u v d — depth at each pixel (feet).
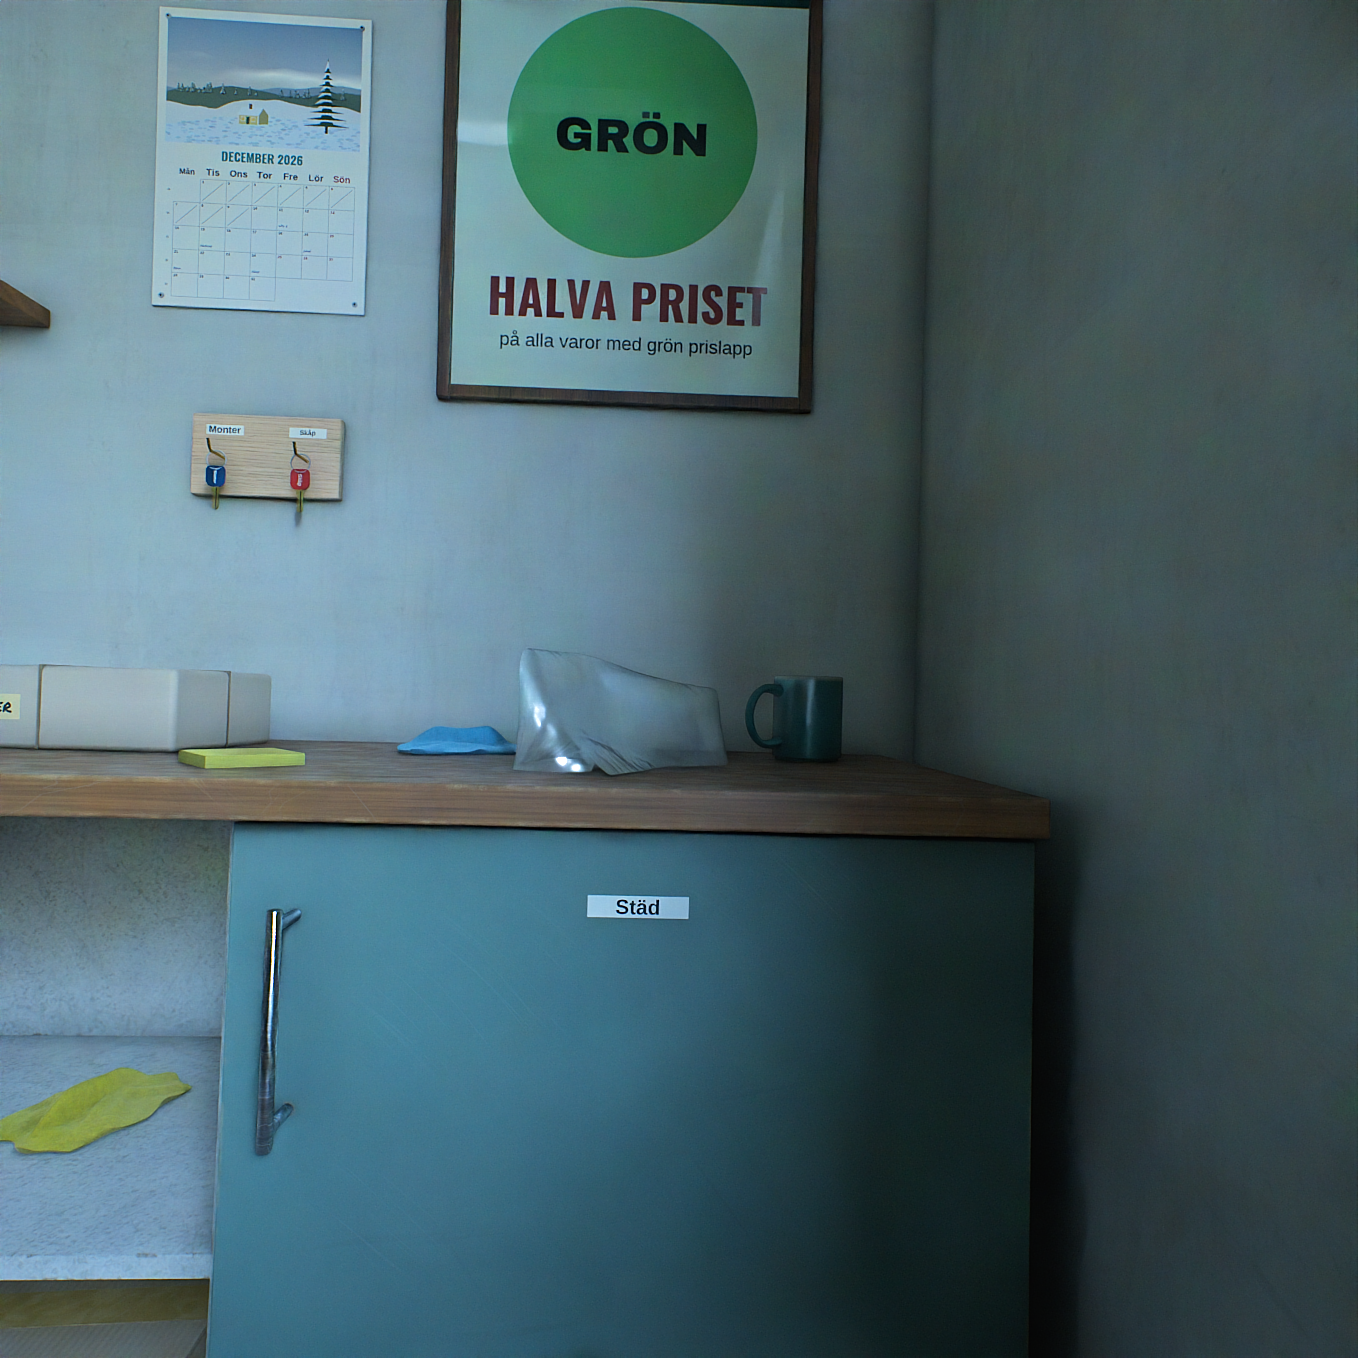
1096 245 2.208
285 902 2.076
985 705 2.842
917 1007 2.117
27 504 3.525
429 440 3.578
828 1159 2.104
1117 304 2.096
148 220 3.560
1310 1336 1.421
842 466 3.628
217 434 3.501
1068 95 2.395
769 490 3.617
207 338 3.559
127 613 3.529
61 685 2.709
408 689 3.557
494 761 2.707
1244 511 1.620
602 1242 2.084
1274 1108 1.506
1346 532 1.382
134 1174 2.492
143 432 3.544
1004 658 2.699
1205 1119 1.687
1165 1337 1.803
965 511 3.081
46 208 3.549
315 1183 2.067
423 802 2.025
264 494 3.502
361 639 3.555
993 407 2.852
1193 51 1.833
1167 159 1.911
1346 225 1.406
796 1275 2.096
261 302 3.554
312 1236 2.064
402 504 3.570
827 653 3.612
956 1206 2.111
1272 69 1.593
